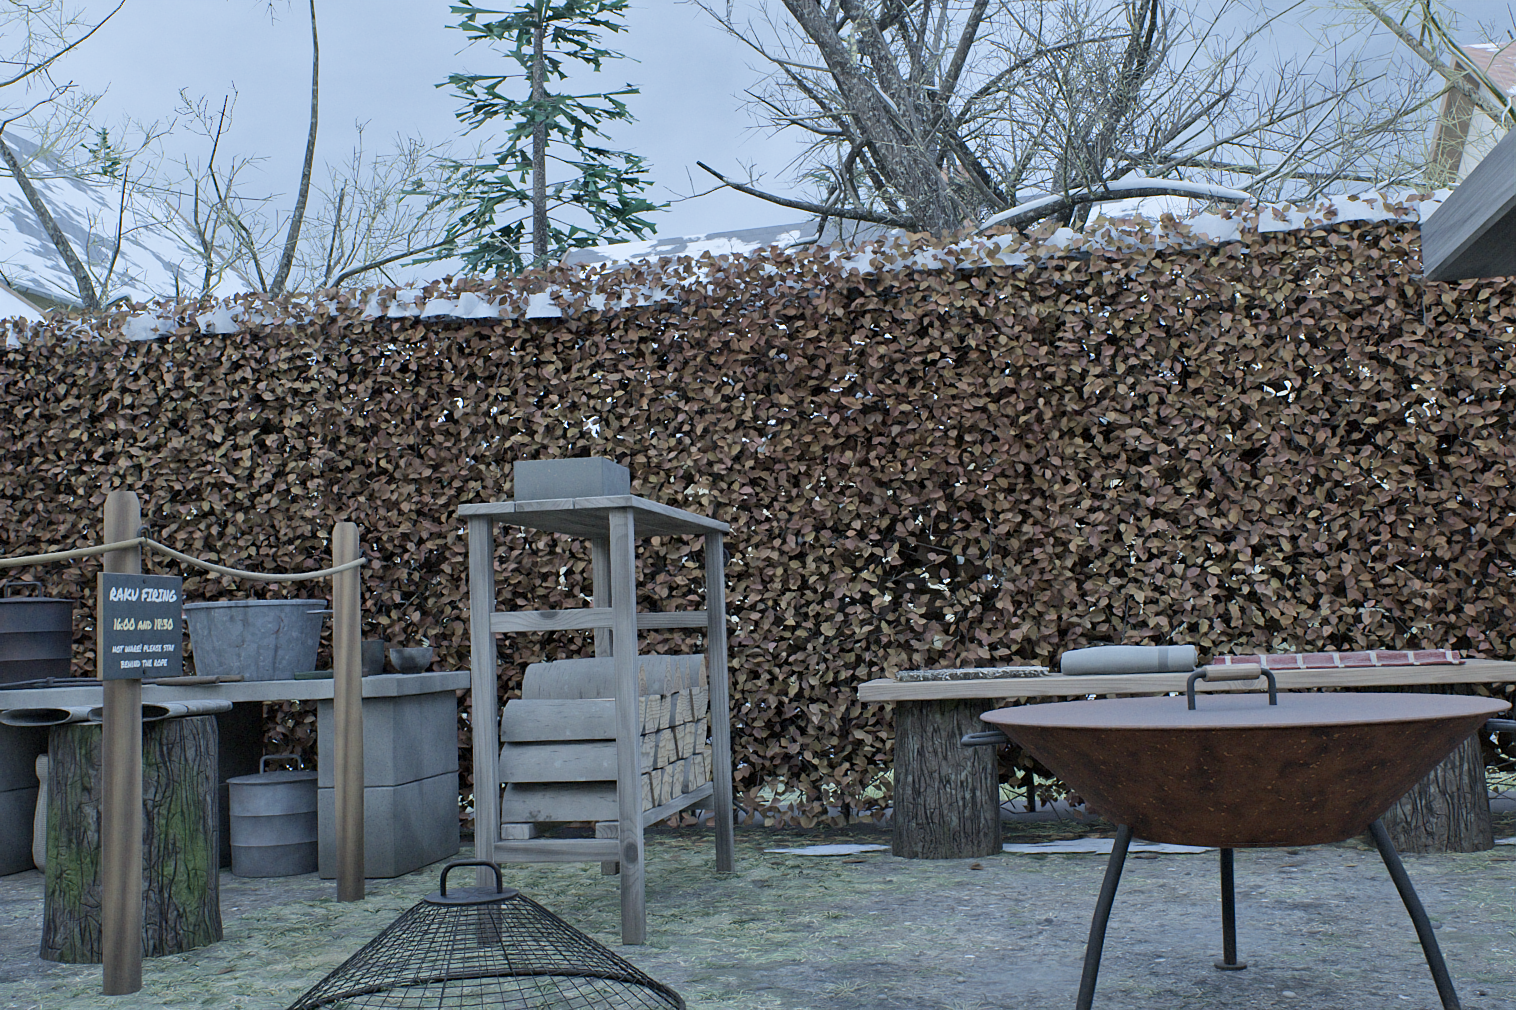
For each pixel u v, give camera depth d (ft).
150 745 10.023
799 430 14.790
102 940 9.781
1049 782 17.700
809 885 11.554
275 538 15.781
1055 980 8.263
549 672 10.721
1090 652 12.727
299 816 13.314
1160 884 11.098
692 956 9.254
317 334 15.853
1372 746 6.511
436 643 15.297
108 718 8.963
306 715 15.498
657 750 10.763
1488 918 9.436
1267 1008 7.501
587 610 9.939
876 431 14.564
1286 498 14.032
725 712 12.484
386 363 15.679
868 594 15.788
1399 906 9.927
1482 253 1.931
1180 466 14.163
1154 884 11.108
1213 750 6.545
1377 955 8.551
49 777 10.132
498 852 9.885
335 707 11.874
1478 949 8.600
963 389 14.378
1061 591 14.275
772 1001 8.045
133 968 8.872
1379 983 7.912
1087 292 14.247
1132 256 14.154
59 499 16.183
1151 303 14.204
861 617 14.451
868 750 14.407
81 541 16.108
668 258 15.083
